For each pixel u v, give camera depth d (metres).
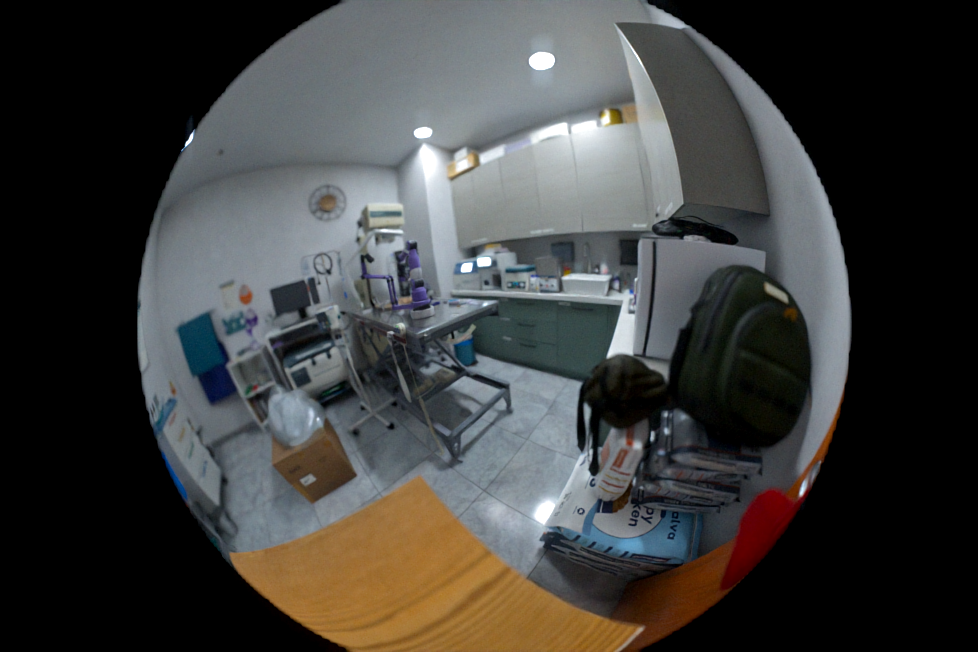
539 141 1.545
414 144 1.872
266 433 1.178
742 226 0.409
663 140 0.451
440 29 0.364
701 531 0.230
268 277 1.381
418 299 1.152
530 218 1.902
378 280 2.545
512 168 1.793
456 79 0.921
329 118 0.890
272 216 1.256
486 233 2.294
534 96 1.200
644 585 0.204
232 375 0.931
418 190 2.195
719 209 0.420
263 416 1.206
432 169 2.085
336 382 1.750
